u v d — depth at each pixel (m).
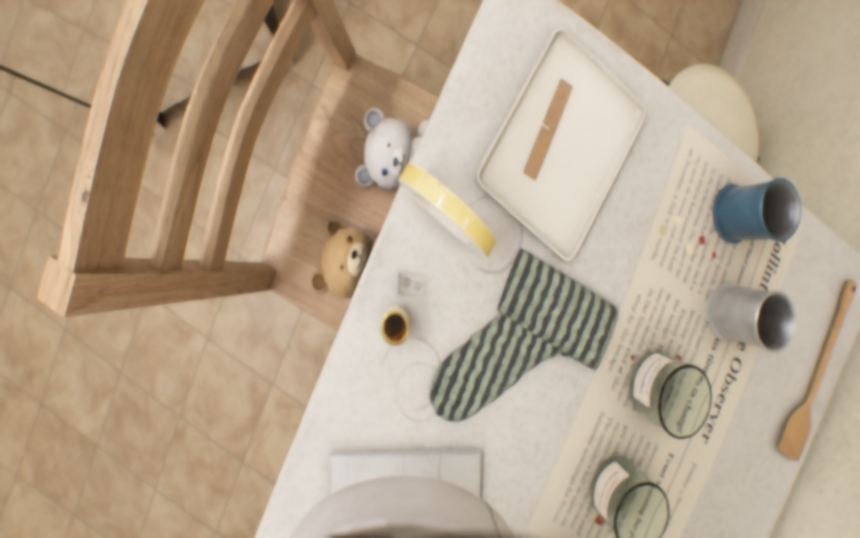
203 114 0.487
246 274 0.718
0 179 1.241
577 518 0.587
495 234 0.567
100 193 0.365
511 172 0.560
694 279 0.581
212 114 0.508
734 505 0.600
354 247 0.770
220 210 0.593
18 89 1.233
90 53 0.788
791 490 0.622
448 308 0.568
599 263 0.574
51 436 1.282
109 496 1.299
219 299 1.292
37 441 1.281
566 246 0.567
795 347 0.594
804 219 0.587
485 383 0.566
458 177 0.562
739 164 0.578
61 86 0.832
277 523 0.569
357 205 0.849
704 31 1.325
